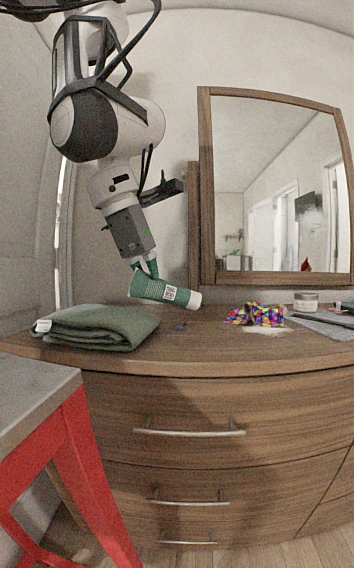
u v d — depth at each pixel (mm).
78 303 803
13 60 295
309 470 290
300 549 319
